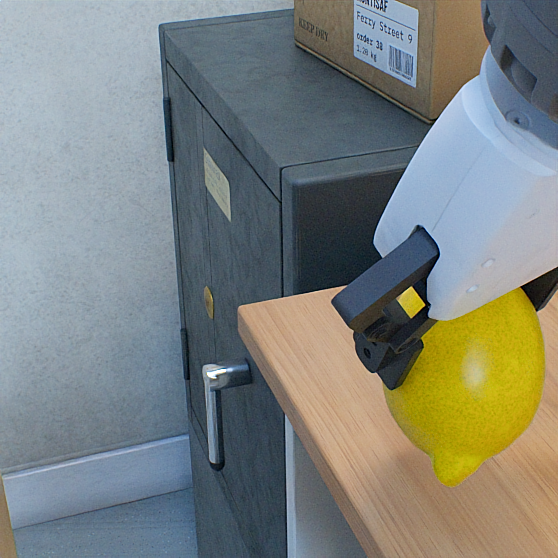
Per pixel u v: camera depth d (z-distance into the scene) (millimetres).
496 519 542
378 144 813
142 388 1569
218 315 1069
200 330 1171
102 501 1628
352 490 563
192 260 1144
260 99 901
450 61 824
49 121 1332
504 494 558
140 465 1620
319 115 867
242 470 1092
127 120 1365
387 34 867
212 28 1080
